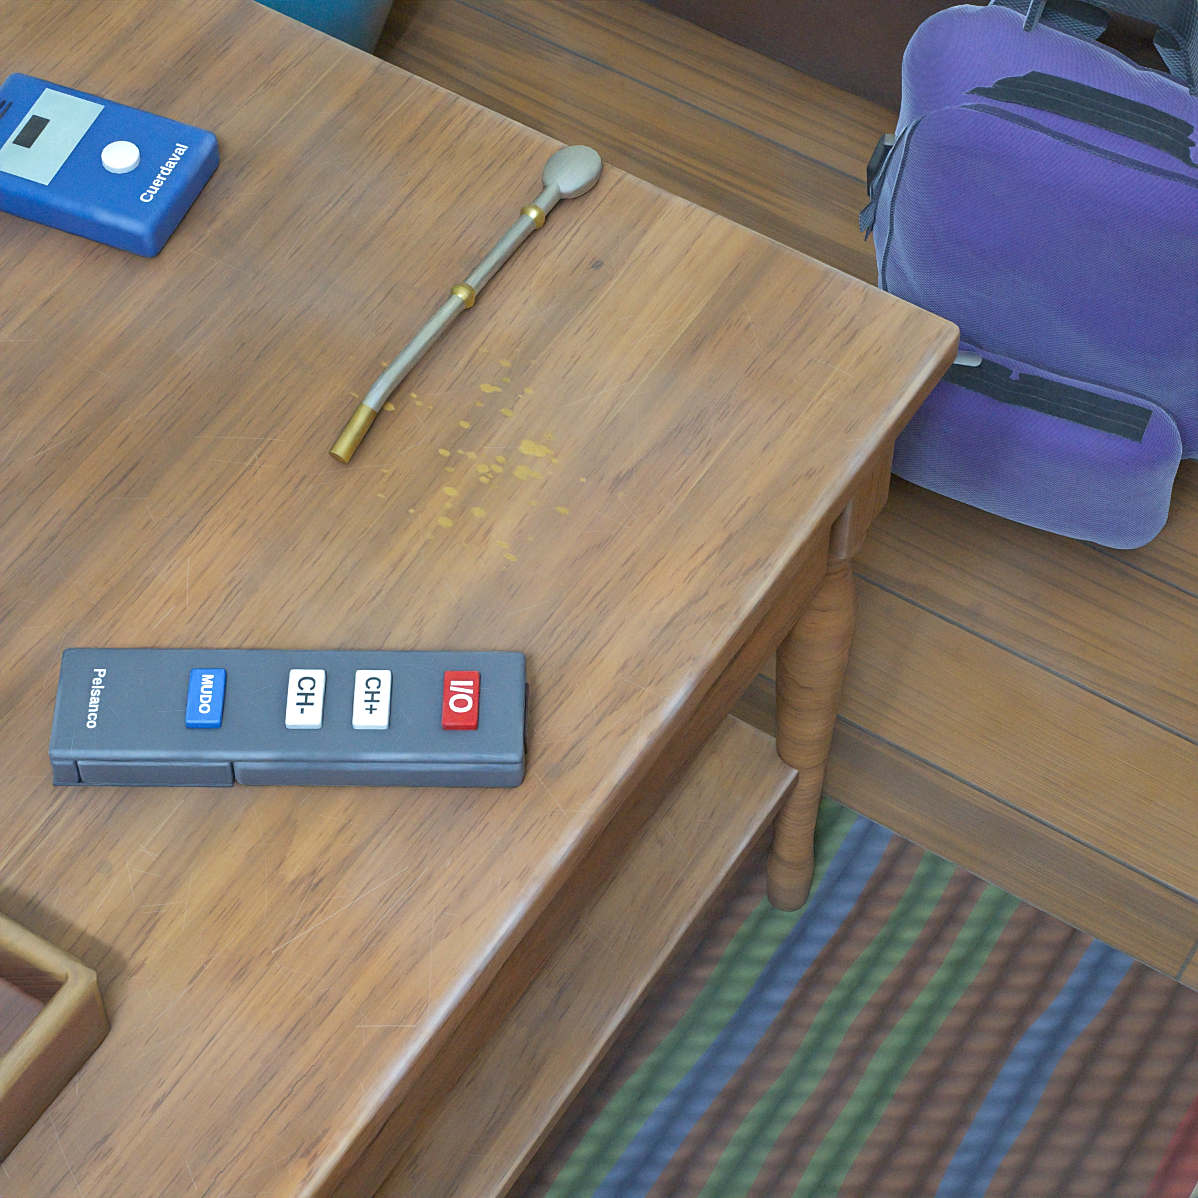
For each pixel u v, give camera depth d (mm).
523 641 1113
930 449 1645
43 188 1223
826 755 1436
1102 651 1654
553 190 1236
